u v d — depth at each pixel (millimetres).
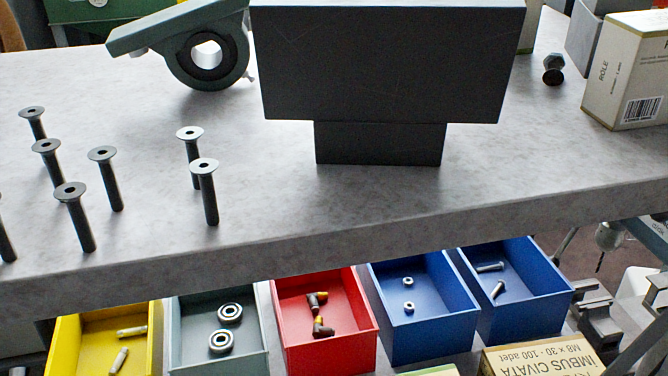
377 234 320
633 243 2724
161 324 700
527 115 422
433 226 327
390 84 316
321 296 738
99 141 397
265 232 308
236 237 305
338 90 321
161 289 305
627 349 470
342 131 344
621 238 977
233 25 435
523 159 369
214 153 381
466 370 655
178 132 324
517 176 352
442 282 734
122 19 2598
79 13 2547
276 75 316
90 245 293
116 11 2580
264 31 296
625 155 372
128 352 679
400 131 341
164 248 298
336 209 325
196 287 310
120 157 378
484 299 667
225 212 324
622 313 1181
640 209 363
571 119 416
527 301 649
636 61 368
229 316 713
